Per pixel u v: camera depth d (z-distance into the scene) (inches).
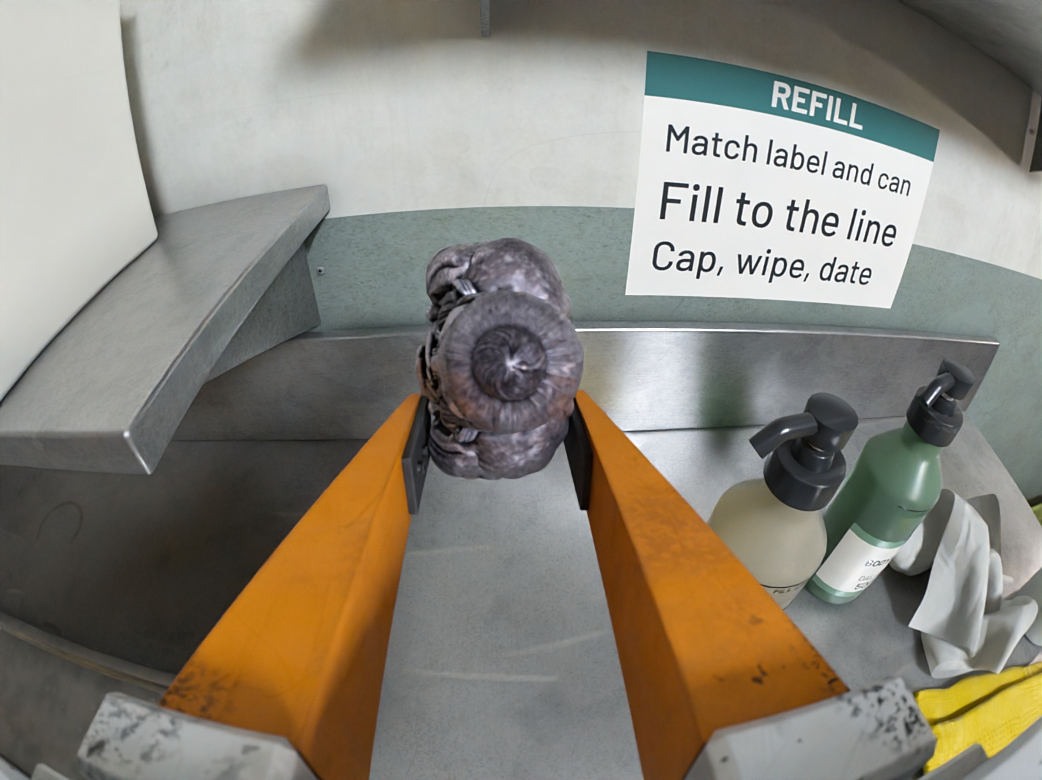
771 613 2.10
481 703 11.59
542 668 12.39
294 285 13.66
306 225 11.79
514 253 3.90
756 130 12.45
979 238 14.30
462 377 2.94
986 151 11.70
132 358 6.46
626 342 16.75
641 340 16.72
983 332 17.55
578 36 10.98
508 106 12.28
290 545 2.67
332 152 12.74
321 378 17.10
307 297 14.77
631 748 10.49
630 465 3.61
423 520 16.27
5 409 5.47
